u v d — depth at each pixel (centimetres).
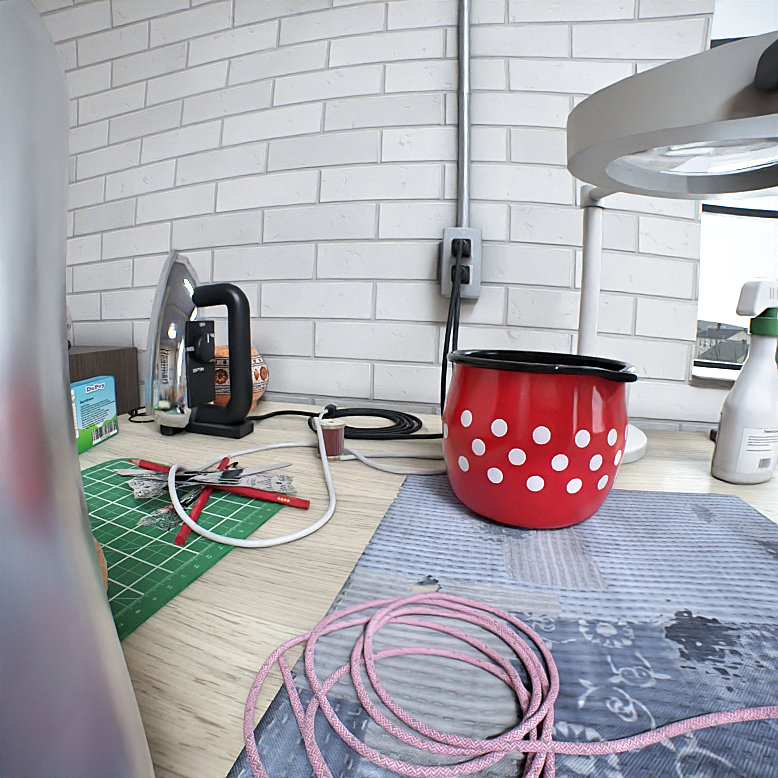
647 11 51.2
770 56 10.9
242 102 67.1
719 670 14.7
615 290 60.3
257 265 71.6
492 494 28.9
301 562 24.7
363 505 33.5
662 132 14.6
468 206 61.5
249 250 71.4
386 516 31.5
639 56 52.6
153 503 30.2
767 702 13.2
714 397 59.1
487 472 28.6
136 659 15.0
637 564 23.9
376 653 16.8
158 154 72.3
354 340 70.2
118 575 20.4
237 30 64.8
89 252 79.4
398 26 59.3
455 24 57.5
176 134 70.8
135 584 19.9
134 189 74.6
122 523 26.4
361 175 65.4
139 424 53.6
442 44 58.6
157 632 16.9
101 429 44.3
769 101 11.9
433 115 61.3
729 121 12.7
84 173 76.8
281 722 13.0
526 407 26.8
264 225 70.1
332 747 12.1
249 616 19.2
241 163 69.1
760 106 12.0
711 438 54.4
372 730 13.0
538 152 59.1
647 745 11.8
